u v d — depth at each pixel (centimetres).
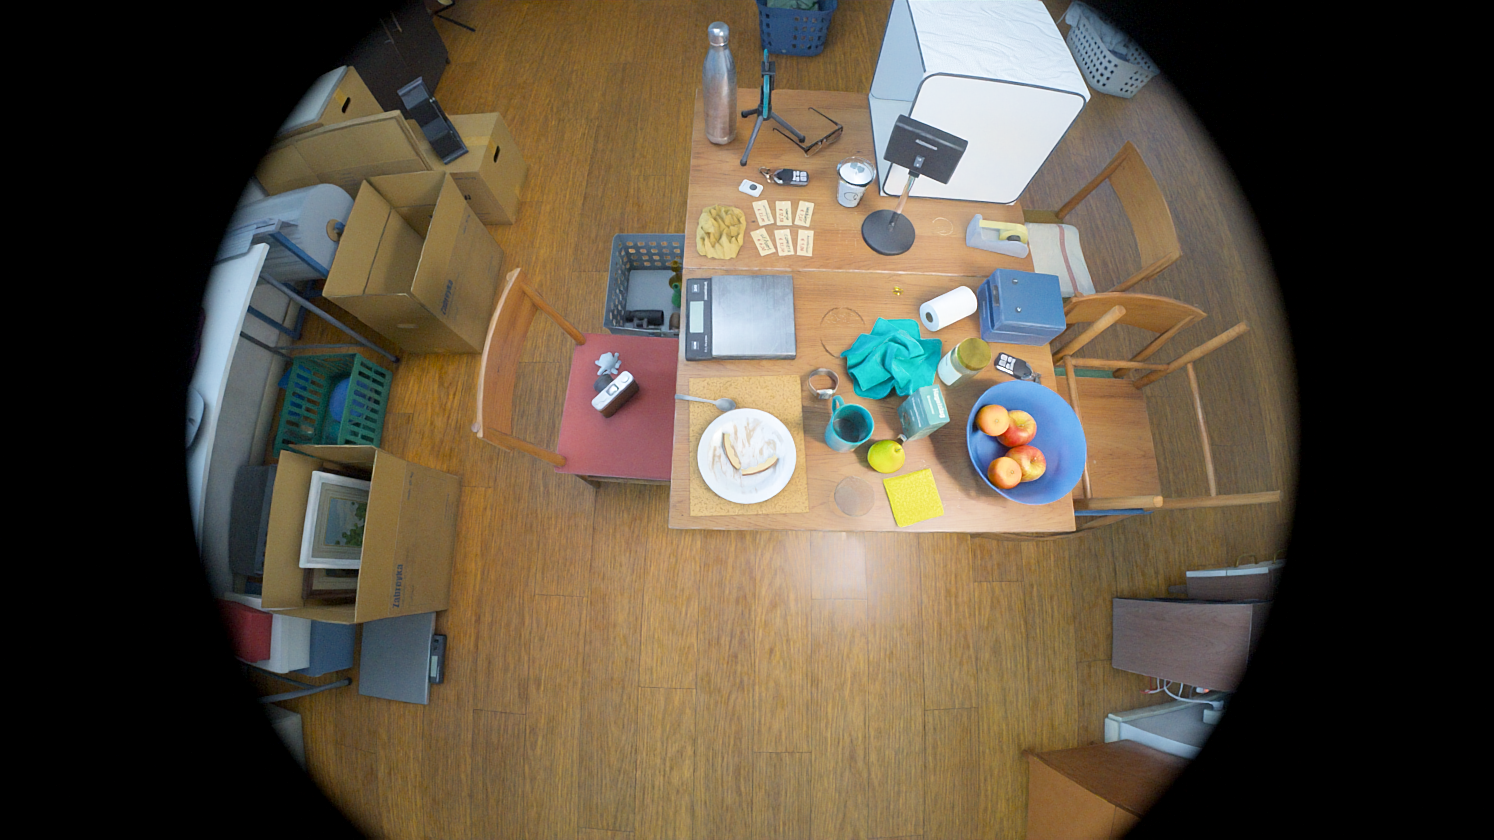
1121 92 224.9
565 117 217.3
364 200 152.0
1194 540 167.8
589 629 160.6
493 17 240.6
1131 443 123.0
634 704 154.6
